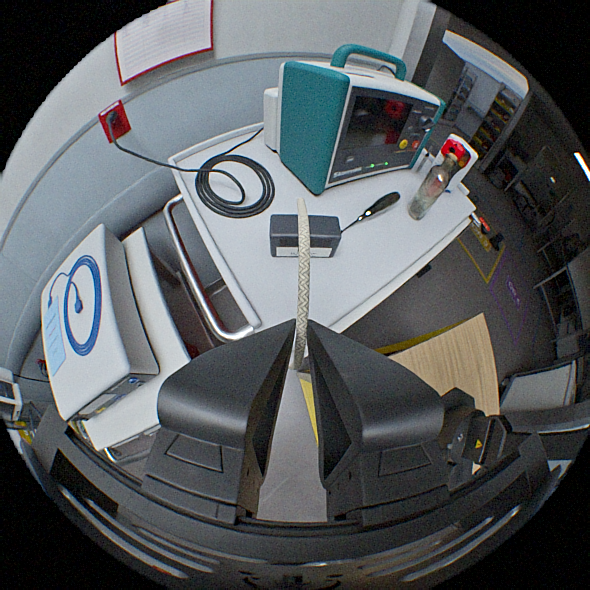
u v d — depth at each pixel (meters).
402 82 0.221
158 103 0.269
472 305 1.461
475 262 1.629
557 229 1.963
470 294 1.495
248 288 0.316
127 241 0.480
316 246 0.306
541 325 1.513
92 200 0.348
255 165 0.401
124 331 0.305
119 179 0.378
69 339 0.245
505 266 1.704
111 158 0.303
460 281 1.526
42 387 0.474
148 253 0.479
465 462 0.252
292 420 1.106
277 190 0.386
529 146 1.558
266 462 0.057
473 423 0.252
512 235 1.979
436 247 0.423
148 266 0.461
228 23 0.120
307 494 0.924
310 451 1.043
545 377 0.645
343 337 0.078
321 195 0.390
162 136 0.371
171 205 0.462
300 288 0.094
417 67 0.311
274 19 0.146
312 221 0.292
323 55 0.330
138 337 0.351
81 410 0.215
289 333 0.083
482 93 1.681
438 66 0.657
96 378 0.238
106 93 0.121
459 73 0.697
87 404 0.222
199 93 0.317
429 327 1.360
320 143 0.268
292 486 0.944
